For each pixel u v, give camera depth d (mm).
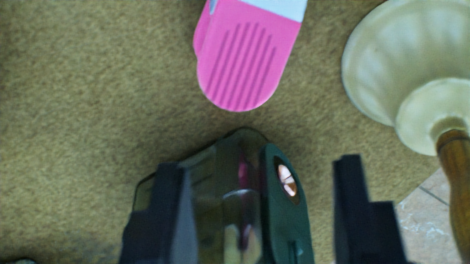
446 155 306
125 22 360
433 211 1641
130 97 388
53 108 391
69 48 369
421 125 328
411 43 342
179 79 381
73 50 370
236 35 318
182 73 379
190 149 409
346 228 157
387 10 351
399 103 332
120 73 378
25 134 402
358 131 403
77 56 372
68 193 428
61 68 376
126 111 393
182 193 175
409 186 428
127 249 167
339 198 166
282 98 389
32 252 458
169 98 388
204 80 320
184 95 387
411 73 333
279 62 324
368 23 356
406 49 342
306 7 356
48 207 435
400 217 1651
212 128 400
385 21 351
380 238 164
